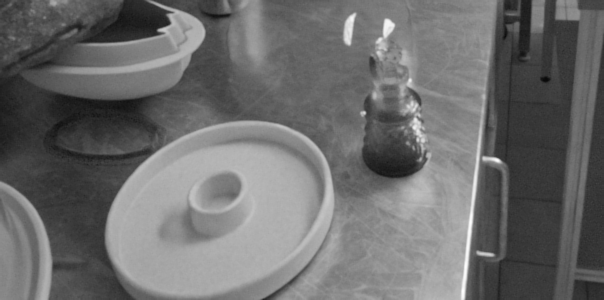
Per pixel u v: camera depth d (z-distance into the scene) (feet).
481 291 3.948
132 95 2.275
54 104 2.436
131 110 2.363
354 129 2.170
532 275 4.928
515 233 5.275
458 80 2.353
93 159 2.141
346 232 1.802
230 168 2.024
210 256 1.740
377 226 1.811
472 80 2.347
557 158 5.956
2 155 2.208
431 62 2.464
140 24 2.553
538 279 4.894
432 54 2.509
